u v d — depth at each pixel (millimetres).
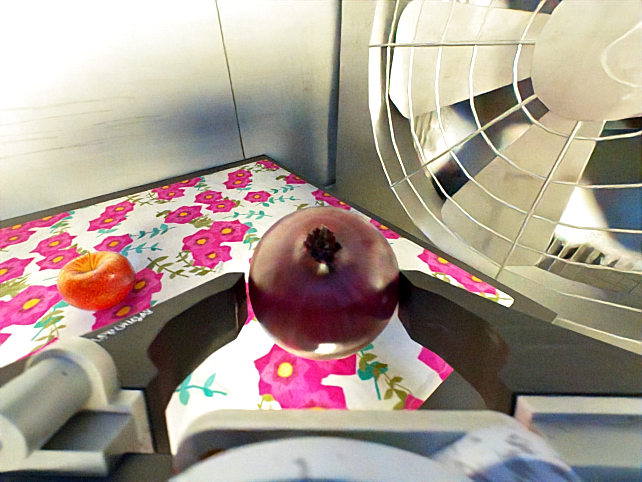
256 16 799
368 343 115
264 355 289
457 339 93
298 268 107
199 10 717
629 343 408
